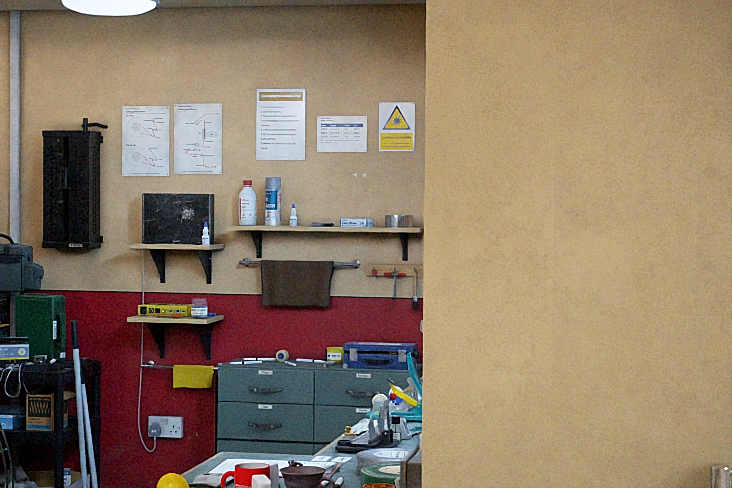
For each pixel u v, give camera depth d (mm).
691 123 1708
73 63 6501
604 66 1725
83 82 6495
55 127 6526
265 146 6342
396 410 4770
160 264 6417
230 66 6364
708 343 1712
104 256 6502
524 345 1754
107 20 6464
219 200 6393
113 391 6515
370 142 6257
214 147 6386
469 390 1768
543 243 1745
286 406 6055
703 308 1712
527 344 1753
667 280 1719
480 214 1759
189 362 6443
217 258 6403
